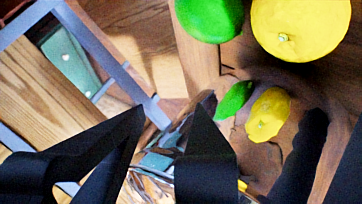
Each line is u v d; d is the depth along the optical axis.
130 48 1.086
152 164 0.255
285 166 0.242
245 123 0.262
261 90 0.285
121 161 0.160
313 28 0.223
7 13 1.900
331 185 0.193
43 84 0.576
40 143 0.572
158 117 0.692
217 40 0.293
